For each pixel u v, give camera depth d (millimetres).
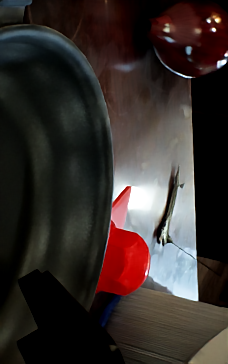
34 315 173
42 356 155
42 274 167
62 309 153
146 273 499
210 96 1587
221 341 113
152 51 556
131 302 559
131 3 509
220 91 1573
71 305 154
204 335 524
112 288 500
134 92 539
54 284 165
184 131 652
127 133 541
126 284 489
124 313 549
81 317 149
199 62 527
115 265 488
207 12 522
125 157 545
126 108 531
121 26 501
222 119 1641
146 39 542
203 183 1760
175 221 672
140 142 566
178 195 667
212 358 111
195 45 519
